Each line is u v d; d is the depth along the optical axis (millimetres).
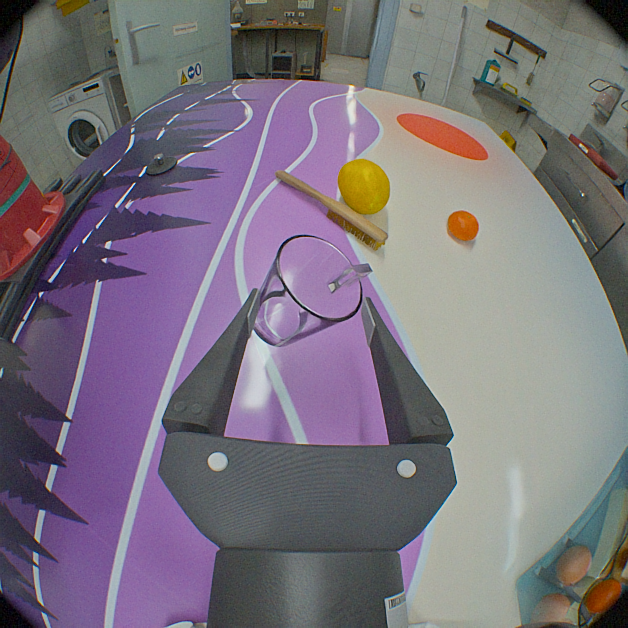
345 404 251
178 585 147
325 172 435
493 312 318
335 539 52
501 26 717
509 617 119
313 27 2003
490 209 443
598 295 374
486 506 200
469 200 446
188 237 339
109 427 214
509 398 260
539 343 301
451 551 178
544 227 453
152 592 136
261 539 51
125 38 486
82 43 829
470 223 351
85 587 115
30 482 159
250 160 443
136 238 335
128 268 309
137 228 345
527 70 943
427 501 61
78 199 338
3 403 193
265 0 1939
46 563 113
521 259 381
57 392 219
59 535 140
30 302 269
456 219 359
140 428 219
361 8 3871
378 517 57
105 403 225
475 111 1381
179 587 146
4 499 133
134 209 367
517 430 241
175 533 175
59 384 224
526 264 377
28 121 798
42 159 1071
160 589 140
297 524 55
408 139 557
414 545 184
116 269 307
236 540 50
